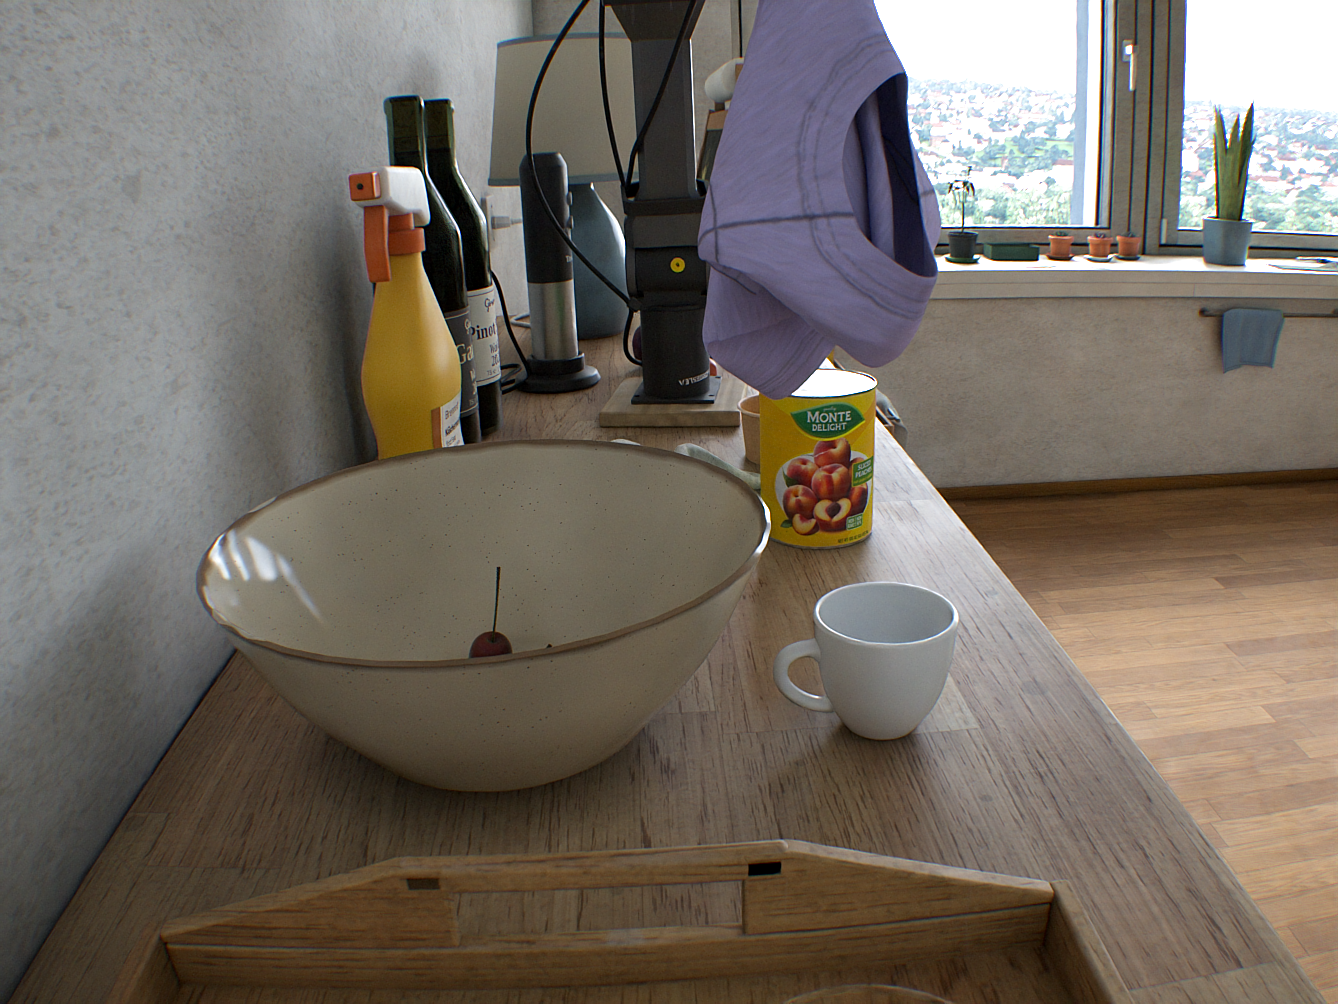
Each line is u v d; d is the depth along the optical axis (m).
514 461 0.557
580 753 0.397
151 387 0.468
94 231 0.410
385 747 0.370
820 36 0.404
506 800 0.419
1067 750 0.434
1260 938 0.315
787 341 0.486
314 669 0.339
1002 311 2.831
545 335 1.062
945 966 0.312
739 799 0.416
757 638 0.547
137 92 0.445
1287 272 2.800
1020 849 0.374
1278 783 1.636
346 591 0.504
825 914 0.305
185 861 0.378
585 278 1.273
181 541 0.496
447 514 0.547
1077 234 3.077
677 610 0.359
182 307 0.504
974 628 0.546
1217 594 2.345
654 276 0.914
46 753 0.356
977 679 0.496
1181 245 3.159
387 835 0.397
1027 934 0.314
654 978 0.311
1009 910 0.310
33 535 0.359
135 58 0.441
